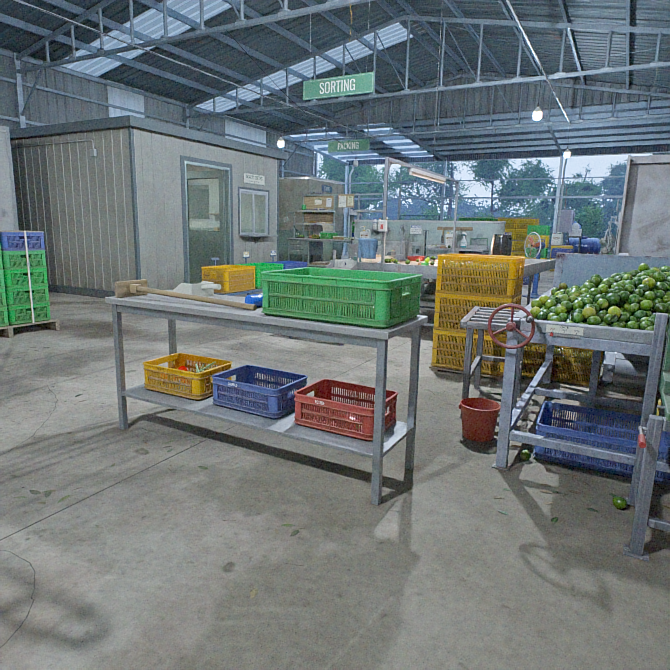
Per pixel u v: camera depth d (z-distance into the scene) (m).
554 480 2.405
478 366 3.736
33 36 9.520
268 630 1.472
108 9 9.043
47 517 2.014
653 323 2.352
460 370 4.153
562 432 2.539
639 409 2.921
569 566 1.785
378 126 15.961
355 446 2.201
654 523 1.808
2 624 1.472
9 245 4.978
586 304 2.563
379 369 2.040
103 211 7.628
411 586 1.667
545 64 12.409
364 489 2.282
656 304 2.470
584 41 10.324
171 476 2.361
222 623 1.494
